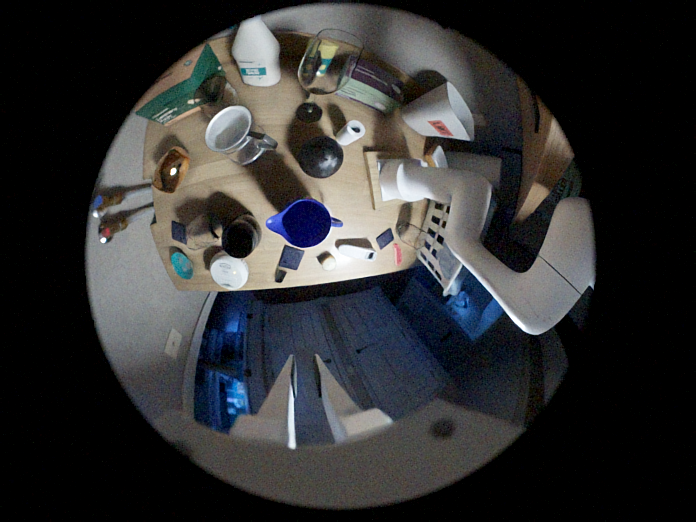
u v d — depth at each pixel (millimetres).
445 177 160
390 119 228
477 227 137
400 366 1084
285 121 172
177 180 92
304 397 715
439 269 426
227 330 1645
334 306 1890
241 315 1573
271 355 1045
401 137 272
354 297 2114
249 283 357
